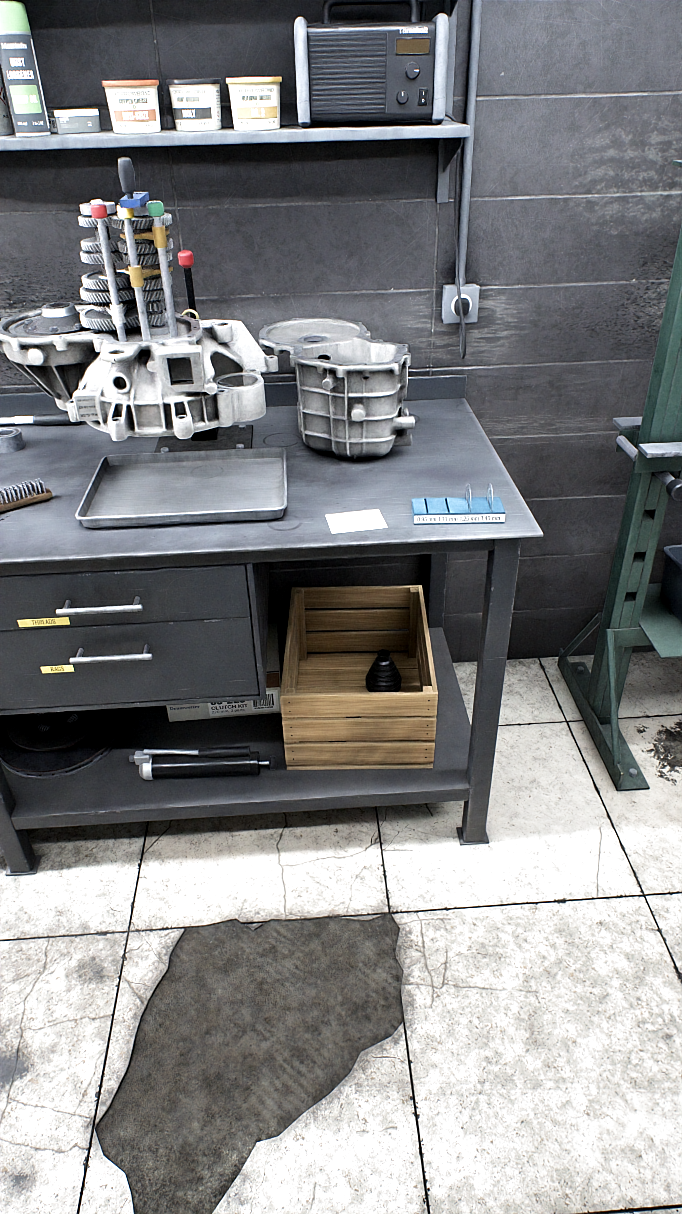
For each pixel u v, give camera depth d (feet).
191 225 5.889
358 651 7.557
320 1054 5.090
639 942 5.681
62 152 5.573
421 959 5.608
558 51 5.428
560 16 5.318
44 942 5.783
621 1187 4.436
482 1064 5.004
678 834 6.476
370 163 5.736
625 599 6.764
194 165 5.671
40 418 6.319
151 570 4.797
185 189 5.753
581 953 5.620
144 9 5.153
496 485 5.274
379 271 6.158
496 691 5.518
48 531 4.866
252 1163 4.574
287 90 5.453
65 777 6.264
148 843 6.516
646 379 6.795
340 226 5.959
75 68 5.306
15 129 4.980
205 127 5.105
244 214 5.871
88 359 4.799
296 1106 4.835
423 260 6.134
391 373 5.226
